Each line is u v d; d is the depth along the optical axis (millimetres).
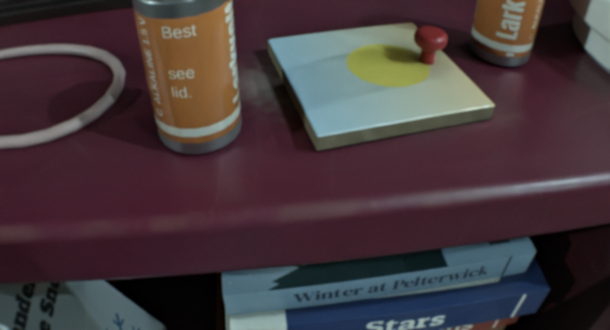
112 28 208
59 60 188
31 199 129
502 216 142
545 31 214
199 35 118
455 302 260
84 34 204
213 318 490
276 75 177
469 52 194
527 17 169
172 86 126
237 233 130
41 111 161
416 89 159
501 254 259
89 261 130
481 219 141
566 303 295
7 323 285
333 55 175
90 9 220
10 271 129
